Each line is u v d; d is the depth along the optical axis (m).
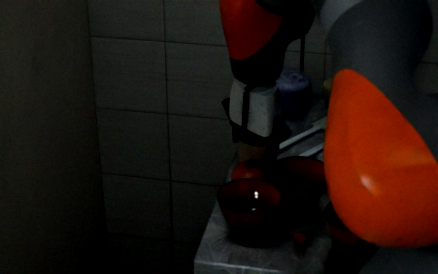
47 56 1.894
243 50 1.514
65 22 1.979
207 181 2.277
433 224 0.907
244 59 1.532
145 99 2.199
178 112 2.195
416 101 0.928
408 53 0.974
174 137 2.234
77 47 2.074
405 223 0.902
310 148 1.833
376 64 0.959
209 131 2.201
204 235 1.560
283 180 1.662
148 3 2.066
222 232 1.567
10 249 1.795
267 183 1.589
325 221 1.592
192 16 2.057
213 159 2.240
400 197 0.892
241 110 1.653
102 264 2.440
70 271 2.179
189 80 2.143
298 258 1.494
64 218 2.101
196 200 2.315
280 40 1.500
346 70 0.984
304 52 2.035
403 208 0.893
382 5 0.997
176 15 2.065
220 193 1.568
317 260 1.488
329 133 0.968
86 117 2.189
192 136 2.220
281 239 1.545
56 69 1.955
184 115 2.195
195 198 2.313
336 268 1.467
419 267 1.014
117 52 2.151
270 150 1.681
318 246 1.524
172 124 2.217
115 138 2.278
